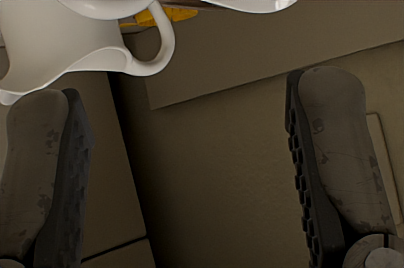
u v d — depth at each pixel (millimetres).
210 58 760
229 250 825
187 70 789
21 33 290
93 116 831
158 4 345
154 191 902
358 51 631
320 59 659
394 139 641
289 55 684
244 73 730
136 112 897
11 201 105
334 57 648
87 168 123
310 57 667
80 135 116
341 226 98
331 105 109
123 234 834
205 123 813
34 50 289
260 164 765
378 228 97
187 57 785
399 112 632
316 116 109
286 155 737
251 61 720
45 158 108
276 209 761
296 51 677
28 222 101
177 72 801
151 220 919
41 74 286
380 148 648
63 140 111
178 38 789
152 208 912
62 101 115
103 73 852
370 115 649
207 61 764
